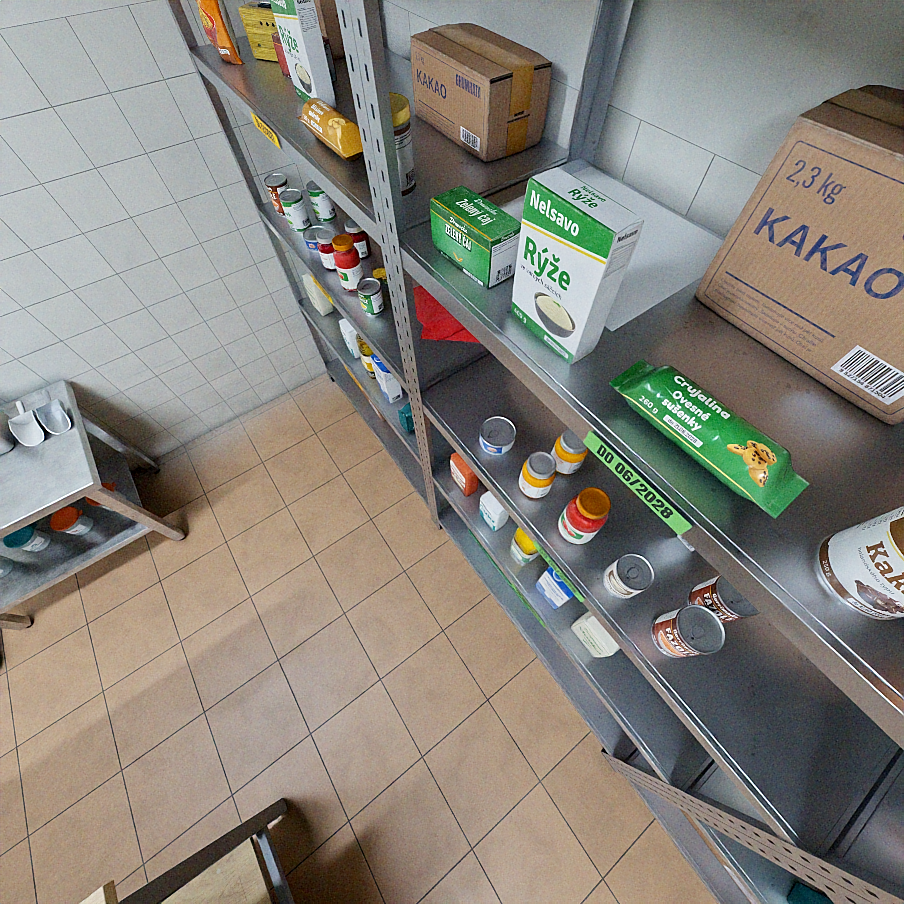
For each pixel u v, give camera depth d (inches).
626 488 35.89
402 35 42.02
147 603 68.51
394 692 61.53
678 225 26.91
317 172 31.54
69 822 54.52
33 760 57.95
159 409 75.41
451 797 55.27
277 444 84.05
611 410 19.49
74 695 61.91
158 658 64.29
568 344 20.11
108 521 67.48
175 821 54.41
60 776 57.00
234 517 76.07
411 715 60.03
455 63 28.71
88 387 65.35
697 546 17.38
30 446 55.77
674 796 39.15
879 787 25.46
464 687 61.74
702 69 23.37
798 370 20.58
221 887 45.05
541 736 58.55
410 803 55.01
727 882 47.47
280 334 79.34
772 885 35.29
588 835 53.16
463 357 43.94
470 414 40.13
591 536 31.46
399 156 26.77
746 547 16.07
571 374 20.65
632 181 30.08
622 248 15.68
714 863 48.29
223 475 80.57
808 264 18.09
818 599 15.06
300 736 58.92
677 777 39.05
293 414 87.84
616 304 23.16
